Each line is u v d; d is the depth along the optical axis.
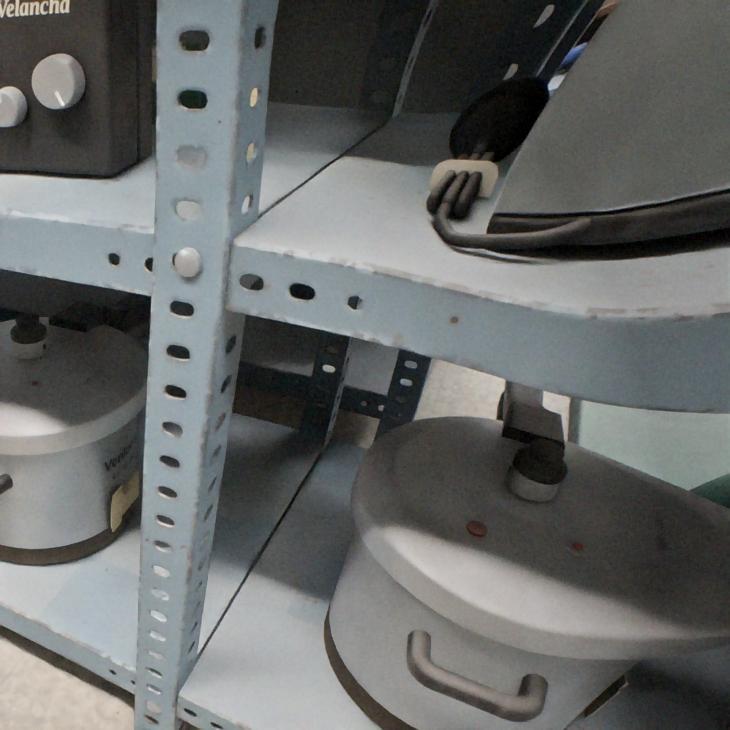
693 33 0.237
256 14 0.249
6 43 0.373
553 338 0.246
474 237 0.277
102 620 0.623
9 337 0.669
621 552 0.386
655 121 0.244
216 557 0.675
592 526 0.402
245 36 0.248
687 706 0.512
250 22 0.247
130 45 0.366
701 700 0.516
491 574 0.386
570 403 1.042
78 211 0.358
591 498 0.422
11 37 0.369
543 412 0.494
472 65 0.709
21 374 0.606
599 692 0.430
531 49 0.557
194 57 0.262
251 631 0.601
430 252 0.287
